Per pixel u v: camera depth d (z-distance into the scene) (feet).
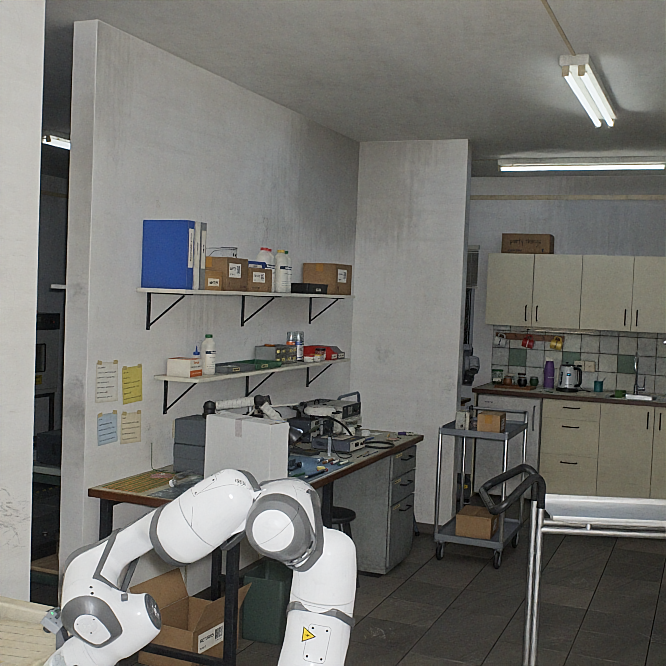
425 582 17.039
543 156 22.001
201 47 13.274
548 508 10.421
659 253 24.404
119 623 5.225
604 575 17.899
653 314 23.483
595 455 23.268
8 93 7.735
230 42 12.944
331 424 17.674
